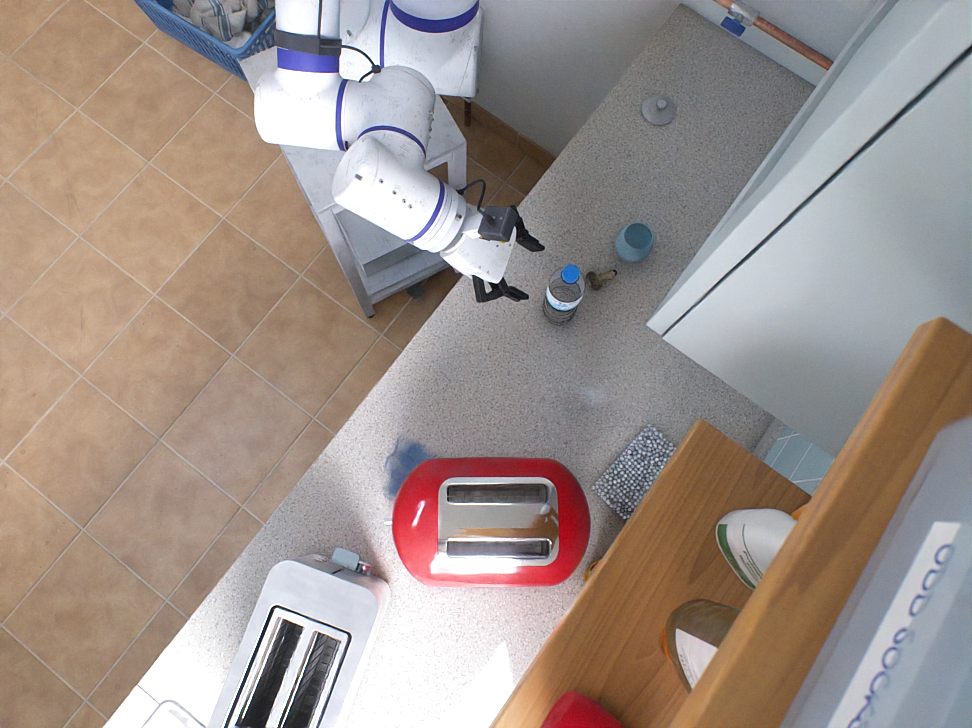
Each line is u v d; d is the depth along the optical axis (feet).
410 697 3.652
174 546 6.655
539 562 3.192
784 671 1.010
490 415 4.003
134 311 7.193
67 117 7.705
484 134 7.708
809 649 1.017
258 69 4.932
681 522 2.210
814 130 1.300
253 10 7.517
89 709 6.317
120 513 6.721
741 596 2.160
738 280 1.615
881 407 1.112
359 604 3.173
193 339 7.130
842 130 1.077
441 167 7.610
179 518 6.716
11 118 7.693
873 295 1.350
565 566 3.222
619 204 4.318
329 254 7.361
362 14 3.963
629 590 2.161
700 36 4.605
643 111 4.451
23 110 7.717
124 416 6.939
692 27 4.621
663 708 2.083
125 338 7.125
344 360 7.096
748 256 1.541
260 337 7.143
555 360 4.083
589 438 3.978
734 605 2.154
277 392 7.012
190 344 7.118
